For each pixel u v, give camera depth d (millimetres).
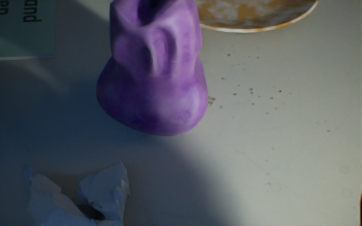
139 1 470
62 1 648
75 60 584
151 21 455
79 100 548
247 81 578
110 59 544
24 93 550
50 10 628
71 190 479
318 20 652
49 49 585
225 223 467
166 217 467
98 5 646
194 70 517
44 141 512
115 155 506
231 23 616
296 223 470
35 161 497
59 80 564
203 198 482
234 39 620
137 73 493
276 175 502
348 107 562
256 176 500
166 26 454
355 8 672
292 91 572
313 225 470
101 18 631
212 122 539
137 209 471
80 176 489
